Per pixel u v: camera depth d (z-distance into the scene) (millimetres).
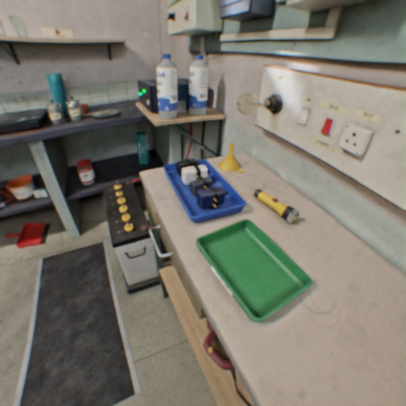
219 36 760
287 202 596
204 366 668
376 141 359
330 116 435
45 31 992
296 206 582
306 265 420
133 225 1024
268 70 559
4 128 944
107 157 1786
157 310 1119
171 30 860
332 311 336
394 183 347
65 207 1336
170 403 770
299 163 623
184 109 937
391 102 319
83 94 1394
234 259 428
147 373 857
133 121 1196
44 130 1014
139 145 1608
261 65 641
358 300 351
